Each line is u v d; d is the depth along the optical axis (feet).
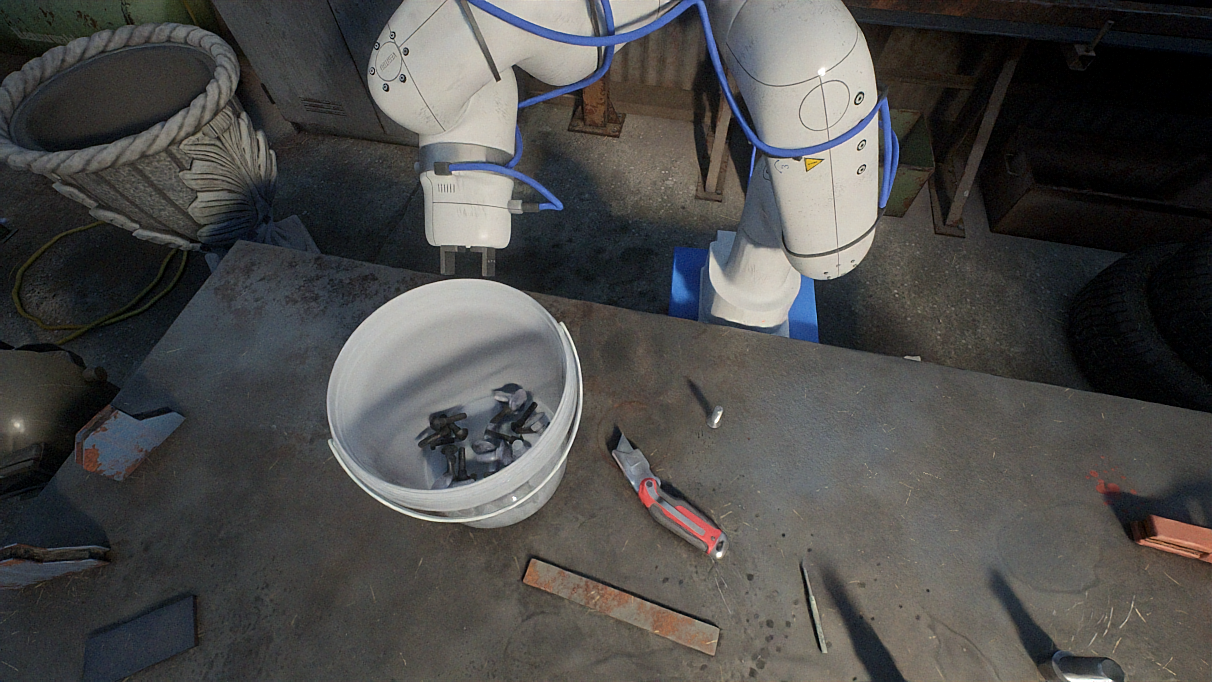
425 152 1.334
